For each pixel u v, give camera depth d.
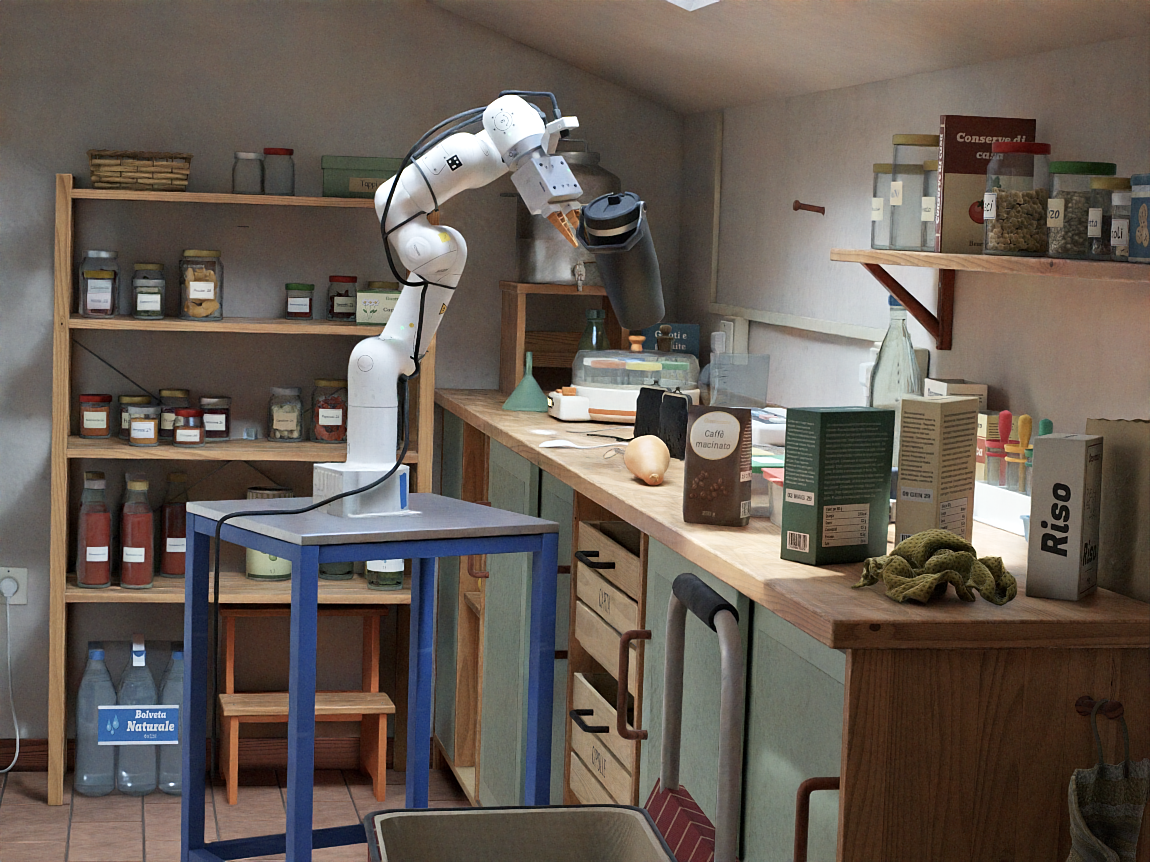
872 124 3.945
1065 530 2.414
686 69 4.631
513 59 5.211
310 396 5.194
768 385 4.561
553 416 4.563
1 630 5.111
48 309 5.068
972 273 3.464
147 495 5.145
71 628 5.140
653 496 3.244
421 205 3.651
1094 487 2.452
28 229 5.044
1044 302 3.187
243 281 5.143
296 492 5.207
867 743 2.280
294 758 3.470
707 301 5.054
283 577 5.092
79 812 4.809
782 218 4.483
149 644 5.176
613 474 3.518
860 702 2.275
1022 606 2.369
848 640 2.254
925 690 2.287
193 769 3.806
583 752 3.596
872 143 3.943
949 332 3.537
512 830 2.179
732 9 3.818
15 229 5.039
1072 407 3.086
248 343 5.157
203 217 5.113
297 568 3.449
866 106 3.979
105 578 4.902
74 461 5.108
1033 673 2.307
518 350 4.966
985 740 2.304
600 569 3.492
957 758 2.300
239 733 5.232
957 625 2.274
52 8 5.011
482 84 5.203
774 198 4.541
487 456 4.602
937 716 2.292
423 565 4.012
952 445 2.652
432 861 2.169
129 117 5.063
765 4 3.666
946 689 2.291
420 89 5.178
